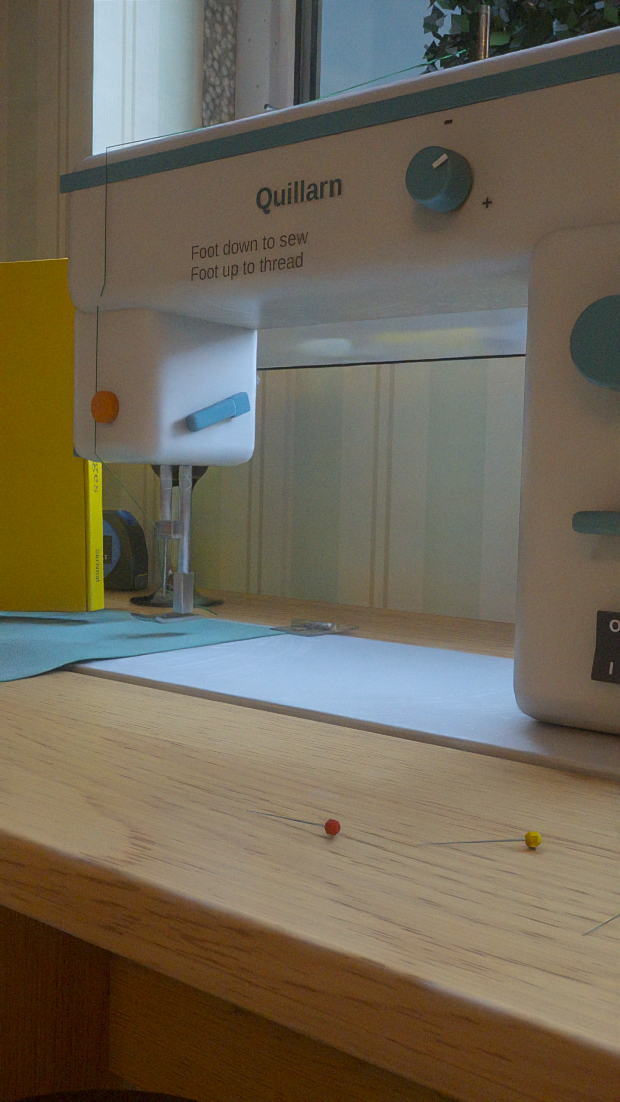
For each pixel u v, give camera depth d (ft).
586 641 1.372
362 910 0.835
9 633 2.185
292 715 1.525
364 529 2.899
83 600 2.338
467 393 2.691
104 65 3.525
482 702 1.584
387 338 2.812
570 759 1.272
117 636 2.102
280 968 0.792
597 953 0.770
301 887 0.878
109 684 1.698
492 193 1.449
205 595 2.983
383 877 0.905
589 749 1.320
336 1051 2.820
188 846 0.968
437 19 11.542
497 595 2.659
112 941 0.906
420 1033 0.719
